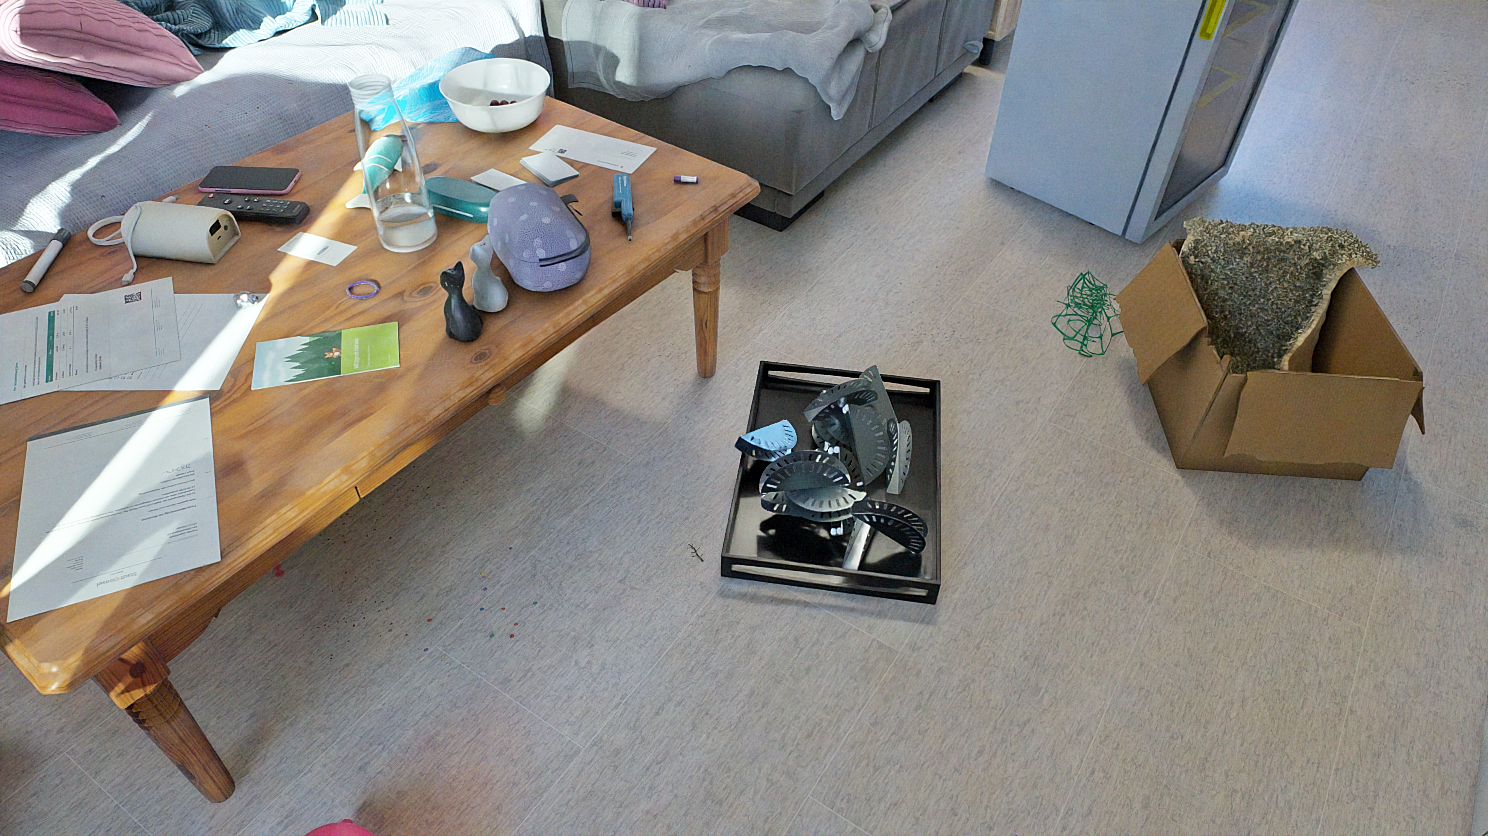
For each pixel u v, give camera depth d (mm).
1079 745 1431
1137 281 1992
